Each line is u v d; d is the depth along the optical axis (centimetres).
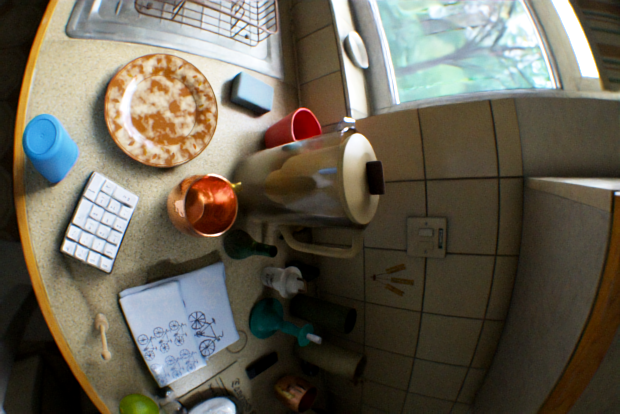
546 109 23.5
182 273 33.5
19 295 34.9
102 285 22.7
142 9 23.0
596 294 6.8
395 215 46.7
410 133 41.8
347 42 47.3
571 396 5.5
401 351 49.1
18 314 27.7
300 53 54.6
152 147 28.2
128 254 26.5
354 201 28.1
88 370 17.8
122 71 22.3
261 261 47.6
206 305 35.6
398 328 49.2
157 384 26.5
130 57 23.9
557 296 13.5
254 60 44.4
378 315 52.4
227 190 33.3
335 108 51.4
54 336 14.9
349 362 45.4
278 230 51.8
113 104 22.3
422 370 45.5
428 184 41.3
